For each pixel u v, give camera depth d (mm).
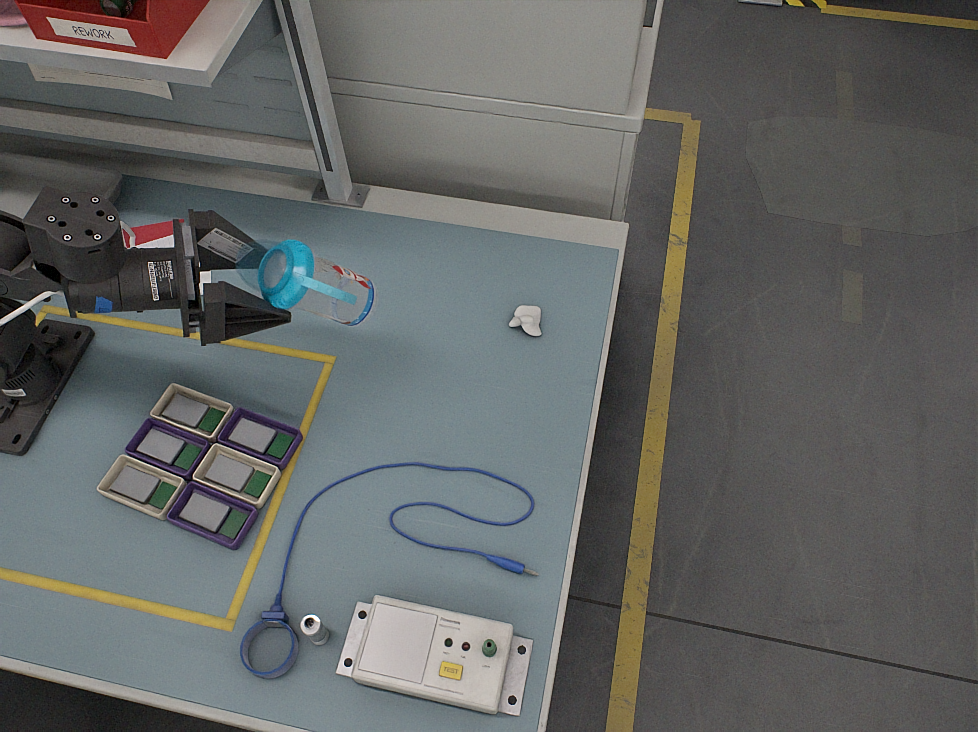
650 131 2361
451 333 1036
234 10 840
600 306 1055
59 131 1170
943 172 2246
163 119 1129
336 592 856
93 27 785
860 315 1987
